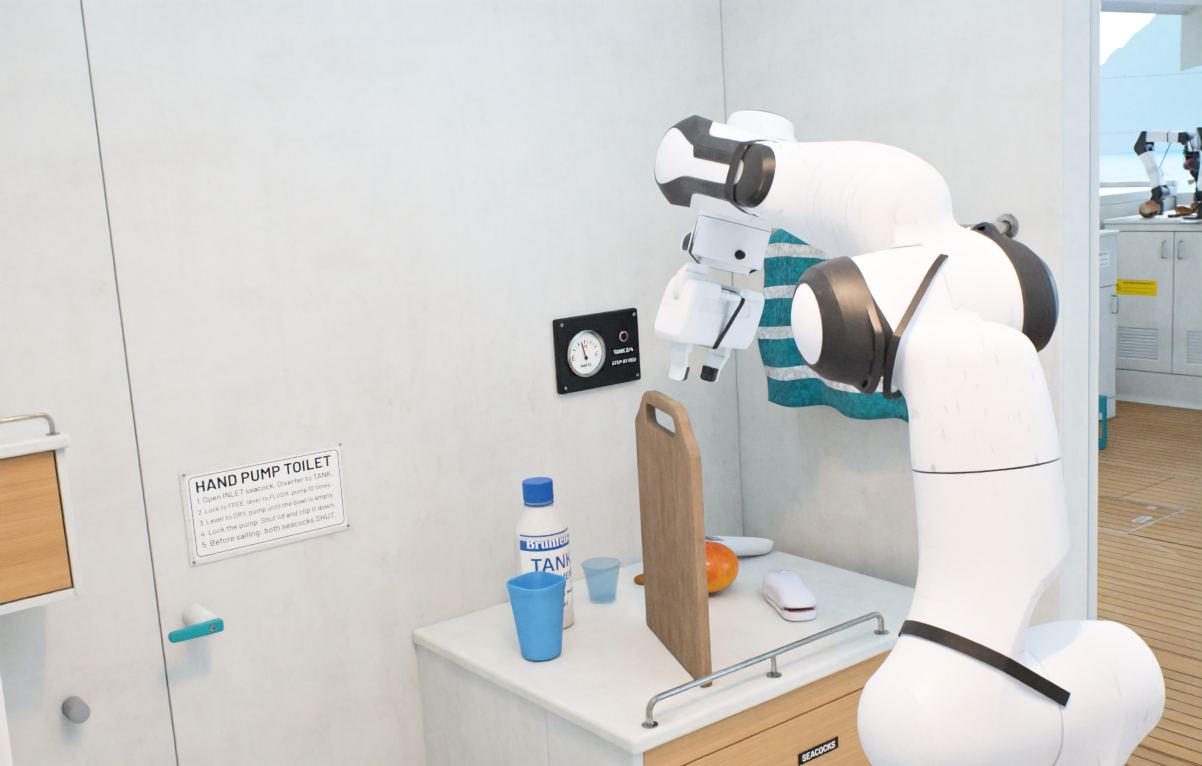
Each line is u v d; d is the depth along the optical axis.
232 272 1.537
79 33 1.406
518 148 1.764
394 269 1.668
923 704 0.932
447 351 1.729
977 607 0.947
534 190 1.787
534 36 1.762
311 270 1.598
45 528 1.301
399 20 1.636
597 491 1.910
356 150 1.619
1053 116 1.548
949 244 1.060
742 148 1.237
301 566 1.631
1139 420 6.246
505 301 1.777
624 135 1.873
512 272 1.779
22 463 1.281
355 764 1.708
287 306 1.584
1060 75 1.533
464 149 1.713
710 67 1.959
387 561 1.706
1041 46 1.546
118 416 1.473
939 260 1.033
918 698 0.935
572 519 1.886
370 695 1.711
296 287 1.589
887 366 1.001
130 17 1.436
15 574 1.288
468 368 1.752
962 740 0.926
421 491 1.726
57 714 1.466
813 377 1.825
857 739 1.609
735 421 2.067
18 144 1.380
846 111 1.798
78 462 1.451
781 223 1.217
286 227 1.573
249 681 1.604
